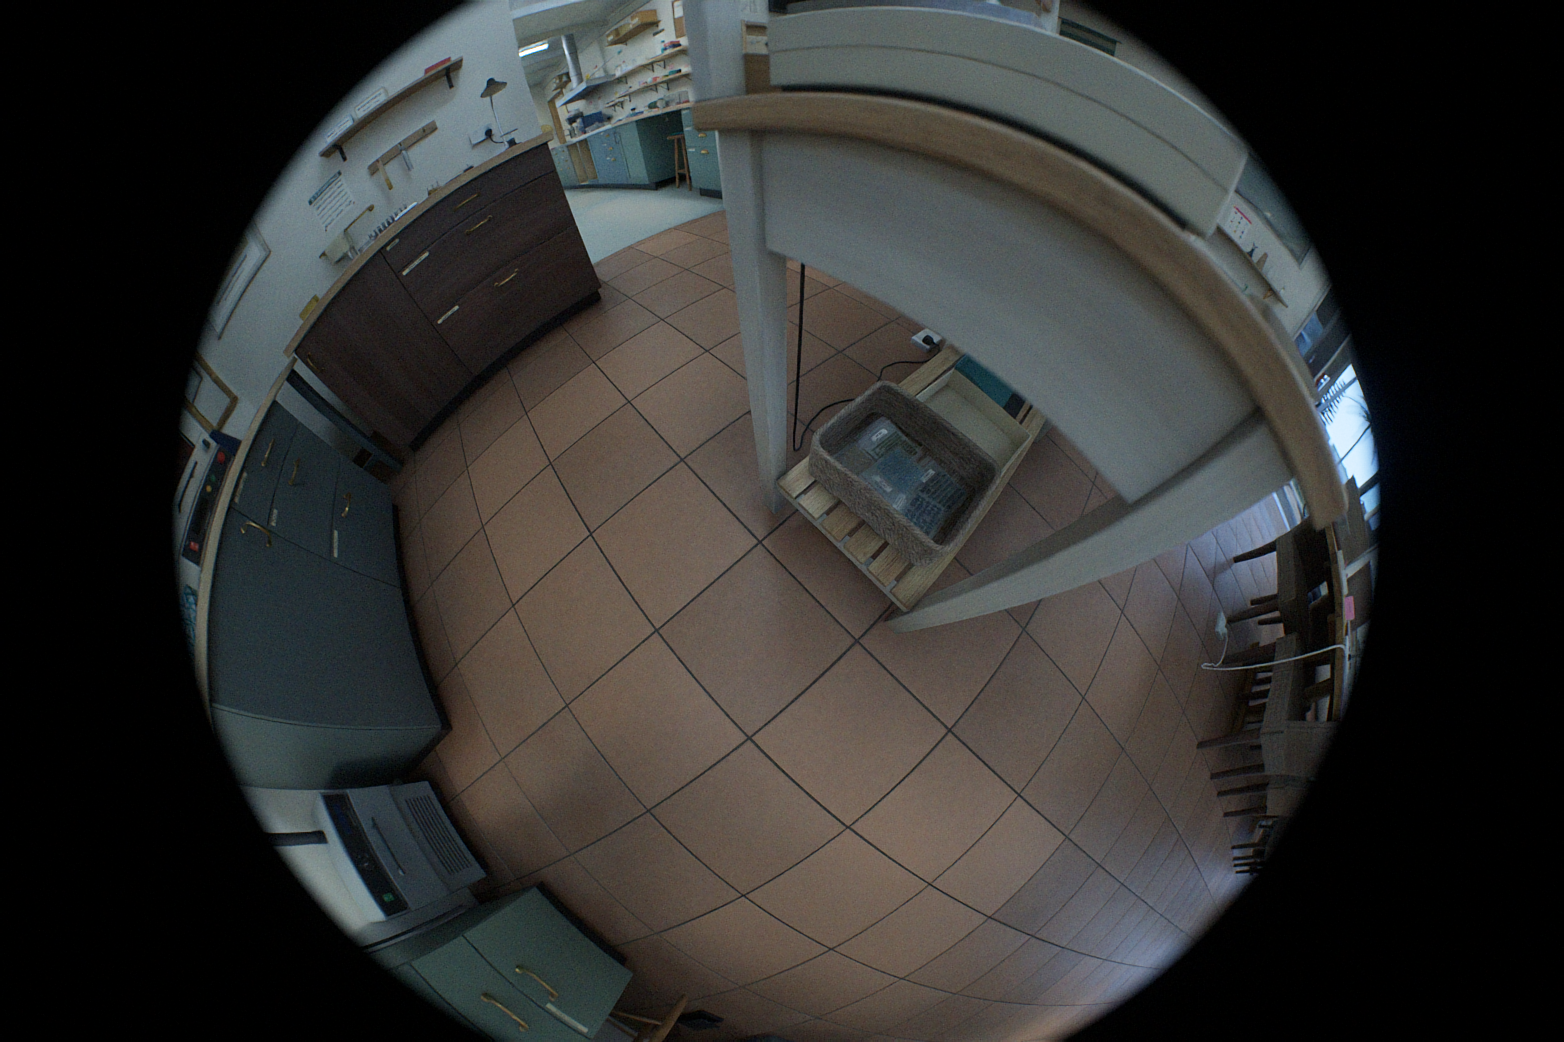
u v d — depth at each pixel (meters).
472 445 1.005
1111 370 0.118
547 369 1.135
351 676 0.319
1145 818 0.356
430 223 0.453
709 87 0.112
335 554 0.429
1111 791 0.461
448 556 0.823
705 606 0.769
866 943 0.372
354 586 0.470
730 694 0.689
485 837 0.457
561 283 1.075
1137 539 0.146
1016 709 0.631
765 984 0.297
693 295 1.271
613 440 0.965
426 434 1.038
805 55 0.072
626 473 0.916
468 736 0.598
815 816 0.566
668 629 0.748
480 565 0.811
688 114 1.248
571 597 0.777
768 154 0.169
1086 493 0.859
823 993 0.266
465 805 0.493
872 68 0.067
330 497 0.465
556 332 1.244
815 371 1.050
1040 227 0.098
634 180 2.239
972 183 0.105
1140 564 0.746
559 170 2.888
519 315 1.036
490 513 0.881
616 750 0.628
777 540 0.829
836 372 1.047
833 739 0.642
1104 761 0.515
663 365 1.087
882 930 0.391
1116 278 0.083
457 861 0.311
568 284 1.103
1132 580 0.730
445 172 0.463
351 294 0.353
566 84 1.539
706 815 0.569
